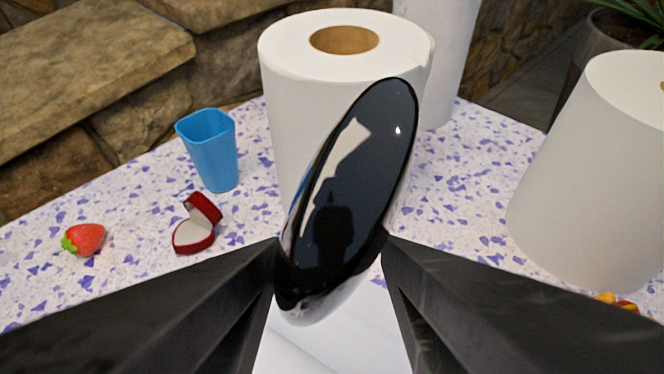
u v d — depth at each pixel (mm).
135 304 52
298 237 64
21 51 765
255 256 80
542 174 387
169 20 800
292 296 66
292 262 64
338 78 301
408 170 71
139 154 802
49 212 488
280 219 476
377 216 64
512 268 421
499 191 507
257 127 617
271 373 265
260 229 464
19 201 674
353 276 67
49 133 633
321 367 280
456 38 500
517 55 2293
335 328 370
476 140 587
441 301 59
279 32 367
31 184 674
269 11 865
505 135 595
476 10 490
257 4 795
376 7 1108
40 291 405
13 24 1801
